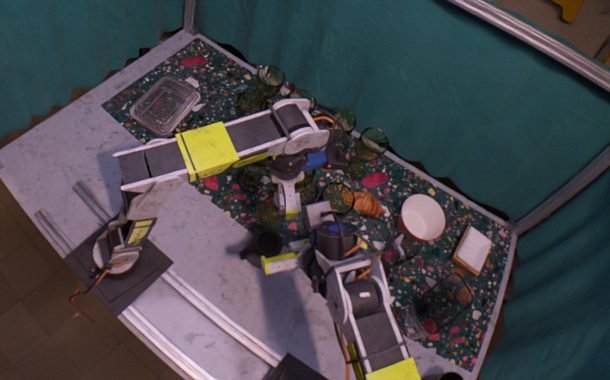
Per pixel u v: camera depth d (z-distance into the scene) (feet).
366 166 3.424
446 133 3.117
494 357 1.688
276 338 2.162
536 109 2.375
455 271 2.470
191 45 4.698
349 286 1.322
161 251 2.604
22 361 3.285
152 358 3.575
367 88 3.529
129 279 2.361
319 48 3.721
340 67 3.697
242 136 1.791
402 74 3.183
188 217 2.966
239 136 1.791
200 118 3.827
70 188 3.071
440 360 1.861
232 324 2.184
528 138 2.482
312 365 1.977
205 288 2.478
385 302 1.241
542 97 2.316
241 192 3.181
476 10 2.397
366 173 3.358
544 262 2.036
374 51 3.345
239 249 2.755
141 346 3.692
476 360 1.785
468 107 2.866
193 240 2.801
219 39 4.770
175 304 2.361
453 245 2.677
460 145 2.986
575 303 1.386
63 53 3.572
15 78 3.197
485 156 2.867
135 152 1.721
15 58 3.116
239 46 4.647
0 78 3.035
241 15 4.401
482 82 2.702
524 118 2.480
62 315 3.889
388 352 1.049
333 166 2.063
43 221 2.700
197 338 2.157
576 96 2.091
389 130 3.559
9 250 4.493
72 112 3.744
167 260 2.549
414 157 3.435
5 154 3.245
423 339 2.029
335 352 2.045
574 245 1.800
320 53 3.732
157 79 4.211
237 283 2.520
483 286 2.305
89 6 3.463
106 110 3.804
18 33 2.982
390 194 3.161
